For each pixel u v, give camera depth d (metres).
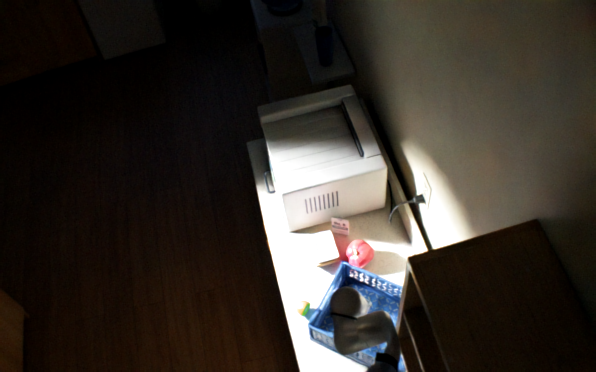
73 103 3.904
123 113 3.769
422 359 1.091
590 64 0.712
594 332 0.860
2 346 2.464
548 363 0.840
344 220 1.896
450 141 1.401
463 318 0.908
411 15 1.436
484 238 0.993
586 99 0.747
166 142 3.557
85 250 3.129
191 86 3.848
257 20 2.645
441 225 1.659
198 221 3.168
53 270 3.068
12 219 3.326
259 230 3.090
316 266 1.886
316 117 2.031
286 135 1.995
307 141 1.968
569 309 0.890
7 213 3.360
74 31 3.809
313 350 1.738
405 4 1.458
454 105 1.306
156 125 3.660
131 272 3.012
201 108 3.705
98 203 3.324
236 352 2.683
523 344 0.866
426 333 1.123
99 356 2.729
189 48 4.108
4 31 3.623
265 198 2.106
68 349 2.765
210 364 2.658
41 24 3.676
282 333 2.720
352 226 1.994
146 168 3.446
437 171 1.573
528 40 0.871
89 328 2.830
